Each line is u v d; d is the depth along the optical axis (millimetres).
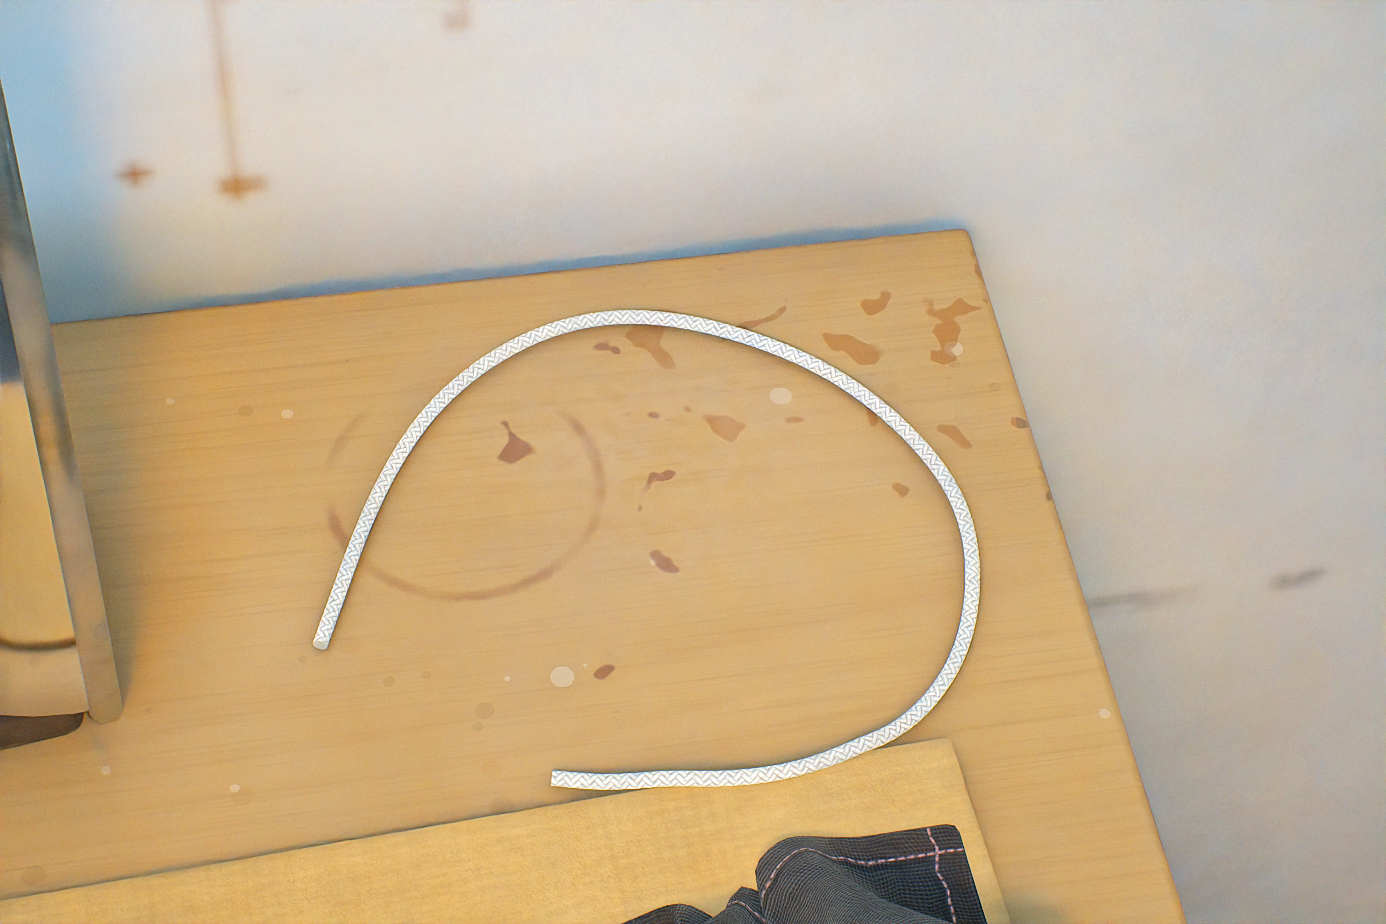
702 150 928
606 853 791
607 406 894
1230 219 1002
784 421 893
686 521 868
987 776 816
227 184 902
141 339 903
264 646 833
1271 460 1123
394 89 882
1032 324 1029
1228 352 1063
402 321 912
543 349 907
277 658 831
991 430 894
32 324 694
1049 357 1046
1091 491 1118
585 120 908
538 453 881
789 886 771
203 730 815
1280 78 949
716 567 857
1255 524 1157
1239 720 1279
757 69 903
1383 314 1061
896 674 836
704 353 909
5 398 706
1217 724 1278
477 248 946
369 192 916
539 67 886
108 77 858
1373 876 1424
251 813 799
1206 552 1167
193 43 853
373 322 911
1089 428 1085
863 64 910
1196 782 1317
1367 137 981
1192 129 962
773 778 804
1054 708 831
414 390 895
